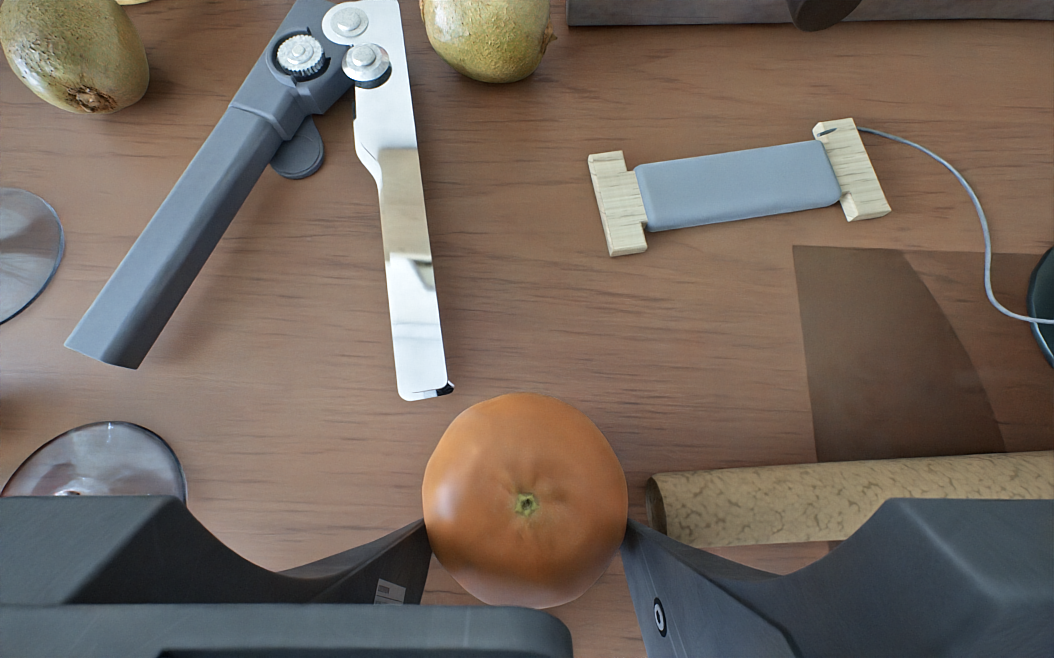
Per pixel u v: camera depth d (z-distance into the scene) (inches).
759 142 7.97
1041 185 7.69
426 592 6.10
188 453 6.63
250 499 6.43
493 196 7.71
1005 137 7.94
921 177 7.75
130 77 7.50
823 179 7.33
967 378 6.82
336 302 7.22
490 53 7.15
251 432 6.68
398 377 6.66
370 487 6.46
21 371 6.95
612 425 6.68
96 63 7.11
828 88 8.26
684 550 3.99
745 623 2.72
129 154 7.99
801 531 5.46
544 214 7.61
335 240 7.51
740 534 5.46
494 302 7.20
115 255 7.47
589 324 7.09
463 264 7.38
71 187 7.82
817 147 7.49
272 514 6.37
